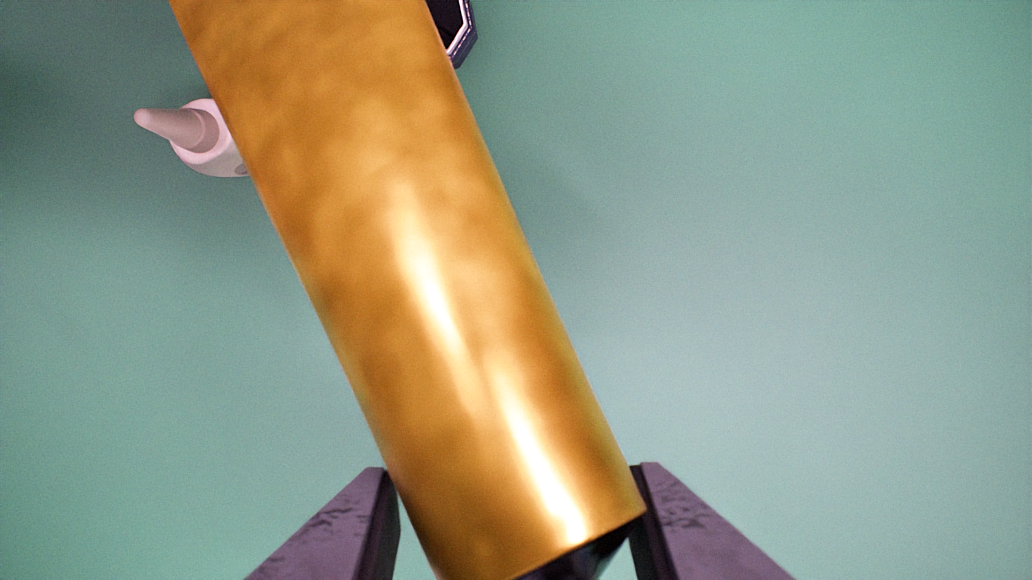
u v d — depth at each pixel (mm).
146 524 416
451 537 104
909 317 380
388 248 119
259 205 392
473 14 375
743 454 393
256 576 101
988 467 387
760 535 398
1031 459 385
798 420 390
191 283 399
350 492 120
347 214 124
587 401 113
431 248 117
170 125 285
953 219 374
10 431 415
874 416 387
